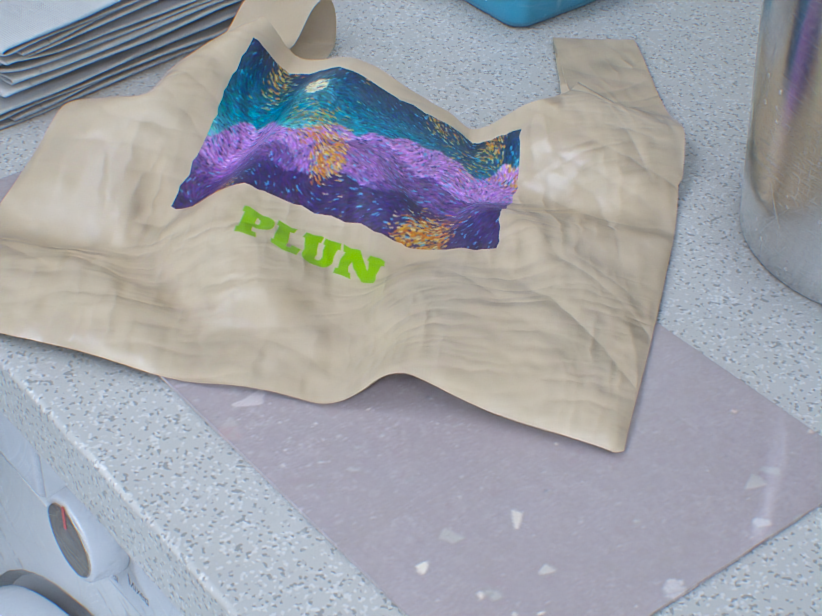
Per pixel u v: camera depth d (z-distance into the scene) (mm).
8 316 755
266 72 878
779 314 781
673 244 825
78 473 713
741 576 647
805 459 698
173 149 834
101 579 898
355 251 798
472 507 672
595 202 844
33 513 955
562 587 638
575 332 736
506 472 689
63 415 715
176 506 672
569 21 1010
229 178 825
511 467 691
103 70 930
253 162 820
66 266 773
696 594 639
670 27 1007
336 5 1022
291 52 892
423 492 679
